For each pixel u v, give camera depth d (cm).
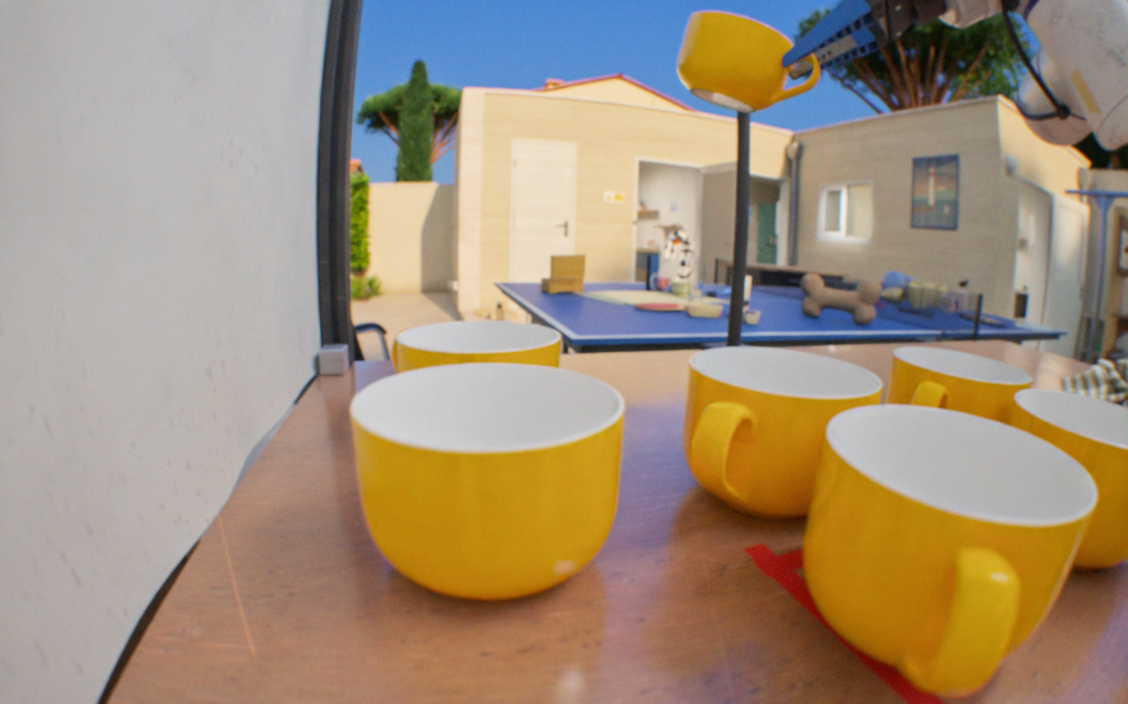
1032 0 22.2
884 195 496.7
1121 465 12.3
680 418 39.1
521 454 14.8
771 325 138.8
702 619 16.8
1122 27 16.2
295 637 14.5
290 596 16.7
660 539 22.4
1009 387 22.6
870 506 12.5
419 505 15.2
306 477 26.7
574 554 16.8
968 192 381.9
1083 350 404.8
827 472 15.1
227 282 26.0
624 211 610.9
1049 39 22.9
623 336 114.0
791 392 30.2
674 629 16.4
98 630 10.4
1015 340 164.4
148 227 16.0
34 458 9.1
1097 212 383.6
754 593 18.1
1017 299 498.2
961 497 17.6
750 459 22.0
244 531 20.5
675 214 773.6
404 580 18.7
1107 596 12.4
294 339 41.0
